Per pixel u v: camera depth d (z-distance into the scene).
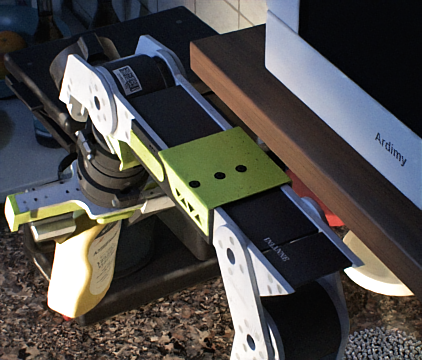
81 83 0.982
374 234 0.747
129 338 1.428
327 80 0.789
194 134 0.903
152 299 1.465
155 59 0.983
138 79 0.949
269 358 0.819
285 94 0.868
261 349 0.822
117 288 1.441
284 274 0.784
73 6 2.512
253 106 0.859
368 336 1.418
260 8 1.718
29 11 2.330
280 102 0.859
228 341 1.422
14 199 1.072
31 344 1.421
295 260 0.795
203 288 1.502
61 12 2.457
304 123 0.836
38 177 2.018
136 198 1.061
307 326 0.821
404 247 0.722
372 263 1.275
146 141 0.898
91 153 1.010
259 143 1.846
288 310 0.822
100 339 1.427
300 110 0.850
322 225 0.822
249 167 0.868
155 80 0.954
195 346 1.415
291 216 0.832
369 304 1.474
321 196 0.800
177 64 0.966
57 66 1.042
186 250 1.500
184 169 0.864
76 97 1.003
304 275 0.784
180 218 1.489
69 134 1.358
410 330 1.435
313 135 0.824
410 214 0.749
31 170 2.035
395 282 1.247
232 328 1.441
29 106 1.305
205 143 0.889
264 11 1.709
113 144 1.001
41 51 1.386
